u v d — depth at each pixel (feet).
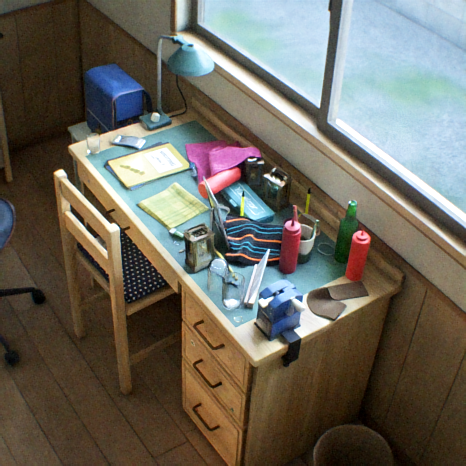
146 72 11.173
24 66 12.652
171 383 9.714
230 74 9.160
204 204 8.557
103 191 8.794
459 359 7.358
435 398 7.906
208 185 7.810
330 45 7.593
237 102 9.315
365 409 9.207
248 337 7.111
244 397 7.491
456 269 6.995
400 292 7.842
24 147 13.617
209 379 8.118
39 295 10.544
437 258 7.180
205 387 8.308
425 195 7.200
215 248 8.002
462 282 6.980
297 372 7.645
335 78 7.778
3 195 12.505
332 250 8.109
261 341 7.081
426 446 8.355
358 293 7.607
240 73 9.160
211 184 8.419
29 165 13.191
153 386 9.659
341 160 7.902
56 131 13.870
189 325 8.054
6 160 12.485
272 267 7.861
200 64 8.224
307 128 8.274
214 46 9.700
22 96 12.987
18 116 13.180
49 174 13.010
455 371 7.471
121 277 8.226
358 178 7.764
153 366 9.914
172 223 8.279
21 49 12.415
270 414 7.848
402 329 8.023
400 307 7.926
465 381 7.381
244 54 9.229
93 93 10.361
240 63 9.364
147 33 10.733
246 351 6.985
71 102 13.710
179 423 9.236
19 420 9.081
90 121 10.828
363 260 7.591
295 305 6.760
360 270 7.672
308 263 7.934
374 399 8.956
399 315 7.988
